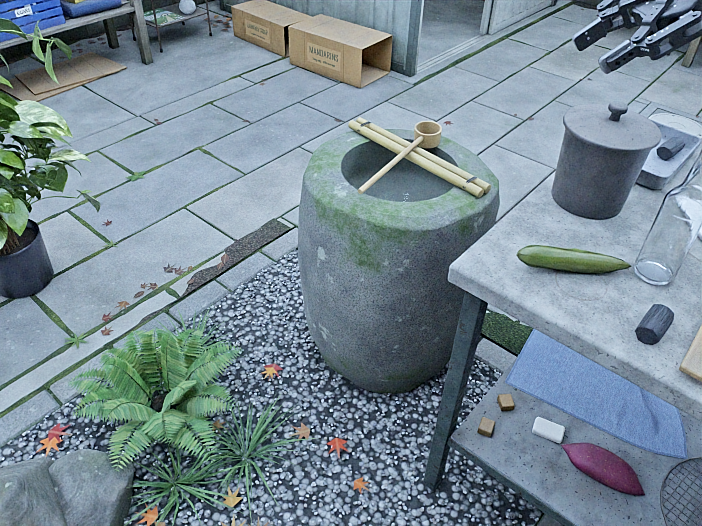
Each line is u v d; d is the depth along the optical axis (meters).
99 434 1.399
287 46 3.295
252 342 1.642
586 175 0.924
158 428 1.267
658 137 0.893
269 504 1.288
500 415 1.201
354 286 1.267
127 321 1.684
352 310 1.301
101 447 1.380
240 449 1.387
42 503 1.120
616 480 1.053
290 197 2.175
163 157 2.369
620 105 0.896
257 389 1.513
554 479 1.094
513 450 1.140
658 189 1.045
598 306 0.817
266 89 2.873
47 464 1.227
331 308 1.331
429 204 1.200
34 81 2.853
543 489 1.079
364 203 1.197
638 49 0.631
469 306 0.927
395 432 1.435
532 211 0.986
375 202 1.201
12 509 1.061
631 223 0.968
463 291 1.323
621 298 0.830
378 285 1.246
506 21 3.590
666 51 0.618
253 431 1.425
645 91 2.984
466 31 3.568
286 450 1.358
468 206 1.204
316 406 1.486
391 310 1.291
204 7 3.797
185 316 1.706
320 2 3.170
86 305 1.728
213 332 1.656
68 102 2.726
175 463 1.327
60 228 2.004
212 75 2.985
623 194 0.942
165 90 2.841
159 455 1.369
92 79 2.901
